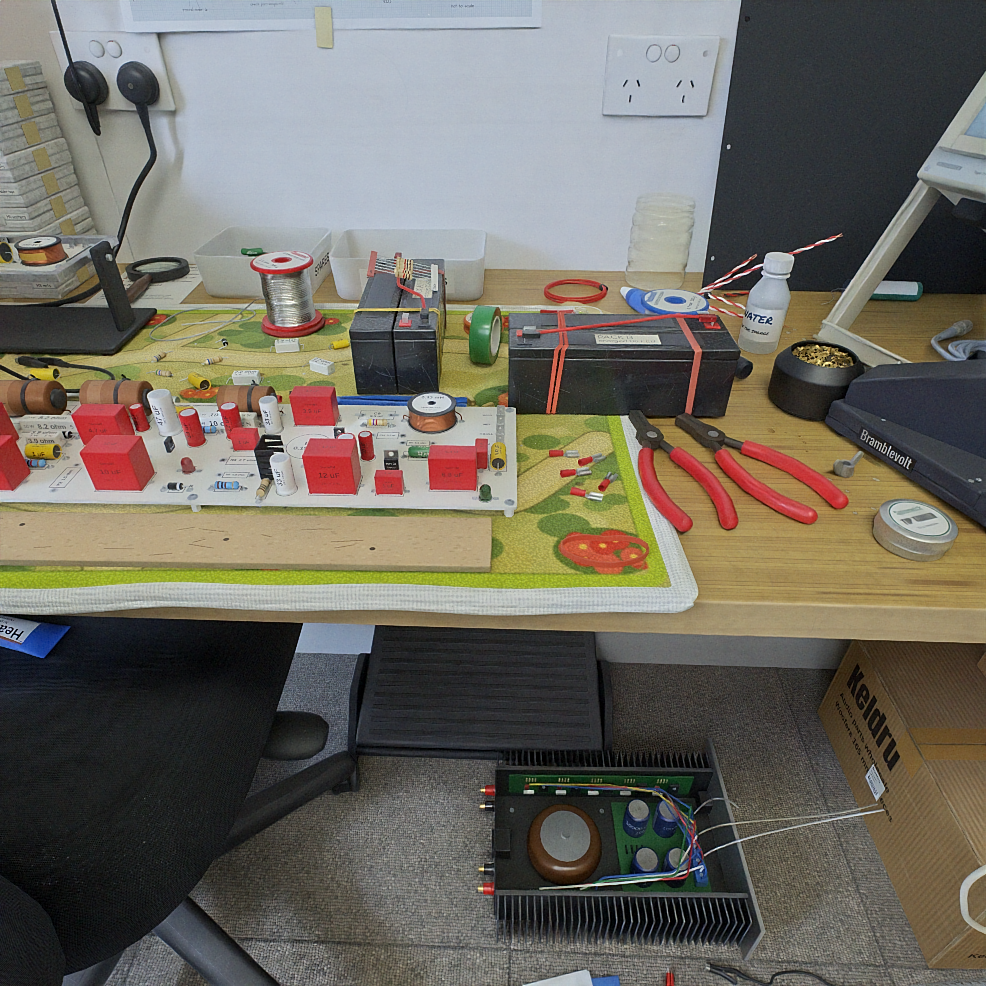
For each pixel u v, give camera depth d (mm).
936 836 874
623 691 1234
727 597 392
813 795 1076
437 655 1177
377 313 566
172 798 514
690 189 785
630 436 525
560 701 1117
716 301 761
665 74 709
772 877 977
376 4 688
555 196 795
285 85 736
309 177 792
